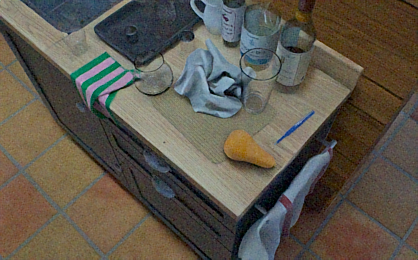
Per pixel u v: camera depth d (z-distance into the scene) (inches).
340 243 66.97
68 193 71.81
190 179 34.92
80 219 69.36
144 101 38.30
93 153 68.15
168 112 37.44
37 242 67.35
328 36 38.83
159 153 36.31
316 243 67.00
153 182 46.45
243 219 37.73
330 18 37.17
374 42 35.47
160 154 36.30
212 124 36.75
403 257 65.69
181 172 35.43
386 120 40.84
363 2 33.54
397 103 38.29
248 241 38.35
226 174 34.40
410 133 77.72
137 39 41.86
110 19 42.95
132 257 66.03
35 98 82.52
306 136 36.25
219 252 50.40
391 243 66.88
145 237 67.72
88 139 64.21
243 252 39.19
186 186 40.63
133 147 45.17
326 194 59.81
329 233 67.85
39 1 50.82
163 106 37.78
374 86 38.93
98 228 68.54
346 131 46.67
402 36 33.06
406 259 65.52
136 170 52.47
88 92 39.04
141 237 67.73
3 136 77.89
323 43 39.91
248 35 36.18
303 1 29.97
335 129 47.81
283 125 36.86
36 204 70.79
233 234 40.10
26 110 80.94
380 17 33.34
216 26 40.98
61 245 67.09
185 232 59.15
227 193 33.52
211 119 37.02
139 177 55.76
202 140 35.90
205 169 34.65
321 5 36.90
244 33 36.57
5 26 50.13
